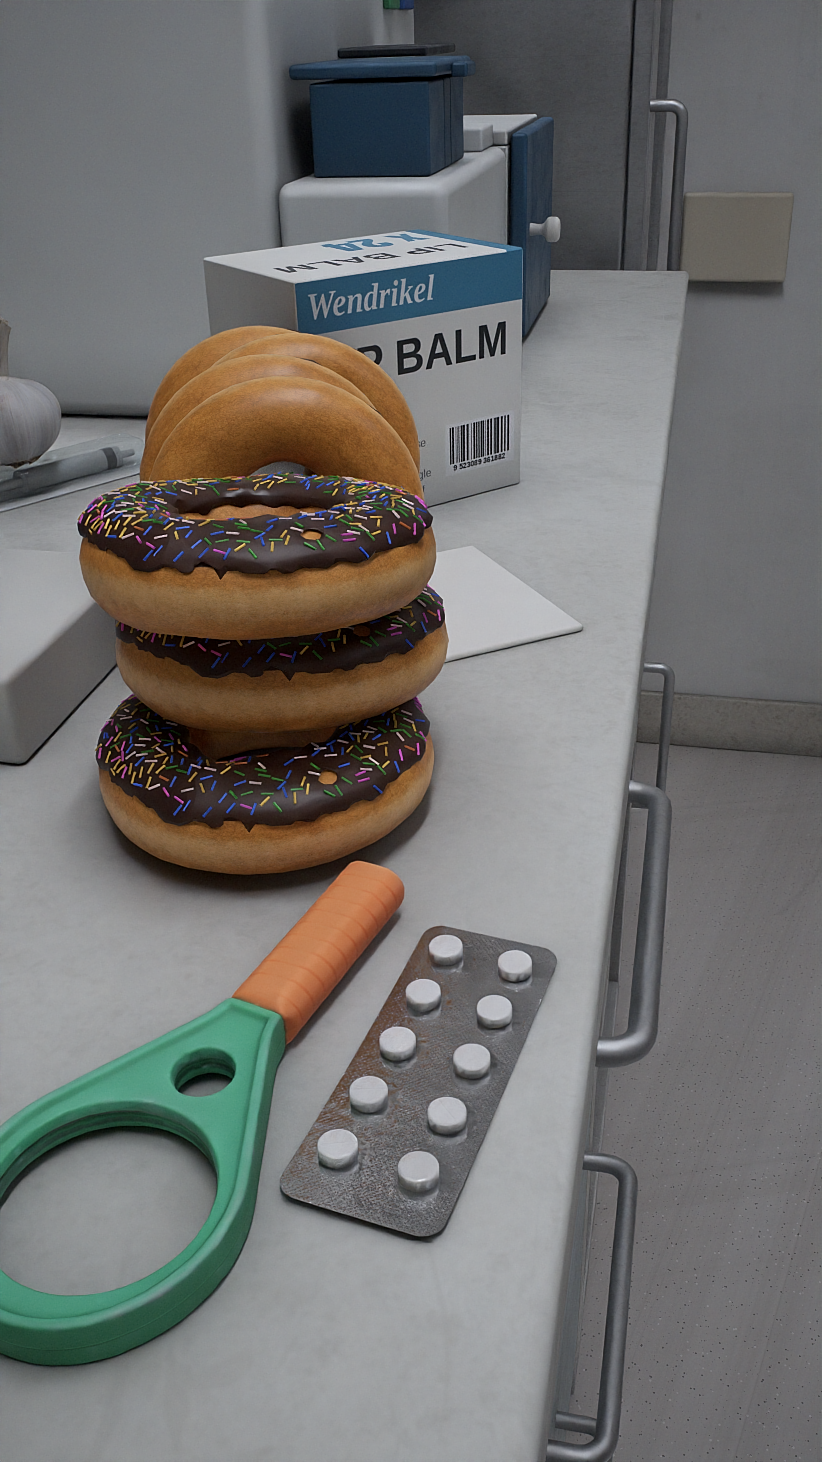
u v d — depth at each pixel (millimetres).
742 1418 1123
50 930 345
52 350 781
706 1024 1567
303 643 349
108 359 776
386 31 914
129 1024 311
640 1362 1174
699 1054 1523
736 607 2032
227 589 320
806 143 1685
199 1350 233
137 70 688
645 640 534
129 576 328
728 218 1729
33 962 333
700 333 1836
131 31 679
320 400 440
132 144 708
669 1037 1550
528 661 480
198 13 667
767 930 1724
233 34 668
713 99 1683
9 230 749
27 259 755
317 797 346
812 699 2082
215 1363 231
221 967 329
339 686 350
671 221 1266
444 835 379
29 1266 250
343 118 705
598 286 1141
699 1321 1209
